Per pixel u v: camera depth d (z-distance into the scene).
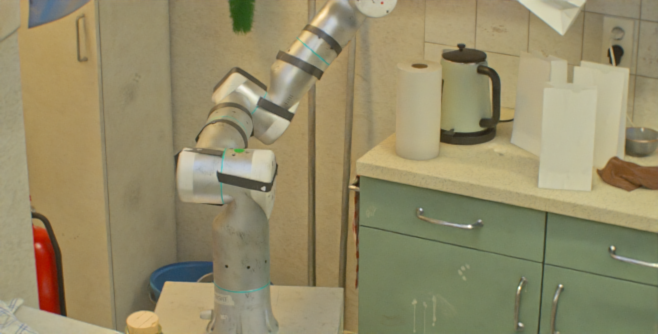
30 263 3.253
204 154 3.182
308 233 4.297
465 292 3.769
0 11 2.347
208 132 3.314
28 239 3.231
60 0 2.493
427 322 3.853
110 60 4.291
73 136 4.370
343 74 4.339
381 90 4.299
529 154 3.806
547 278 3.648
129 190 4.508
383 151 3.819
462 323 3.805
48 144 4.426
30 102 4.403
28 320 2.952
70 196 4.456
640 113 3.953
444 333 3.841
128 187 4.500
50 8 2.483
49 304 3.398
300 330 3.346
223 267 3.243
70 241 4.518
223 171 3.160
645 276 3.523
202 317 3.340
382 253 3.844
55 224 4.523
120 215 4.487
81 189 4.426
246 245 3.213
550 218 3.588
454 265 3.757
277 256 4.672
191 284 3.557
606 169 3.651
